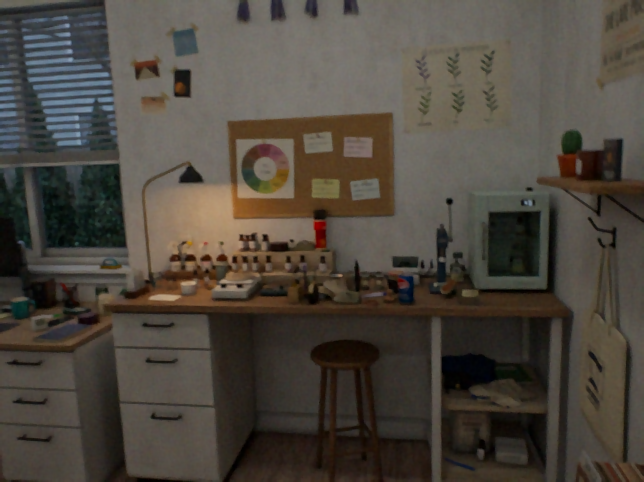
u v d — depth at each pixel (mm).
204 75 2715
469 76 2499
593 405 1674
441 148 2575
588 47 1797
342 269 2752
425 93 2546
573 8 1955
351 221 2705
